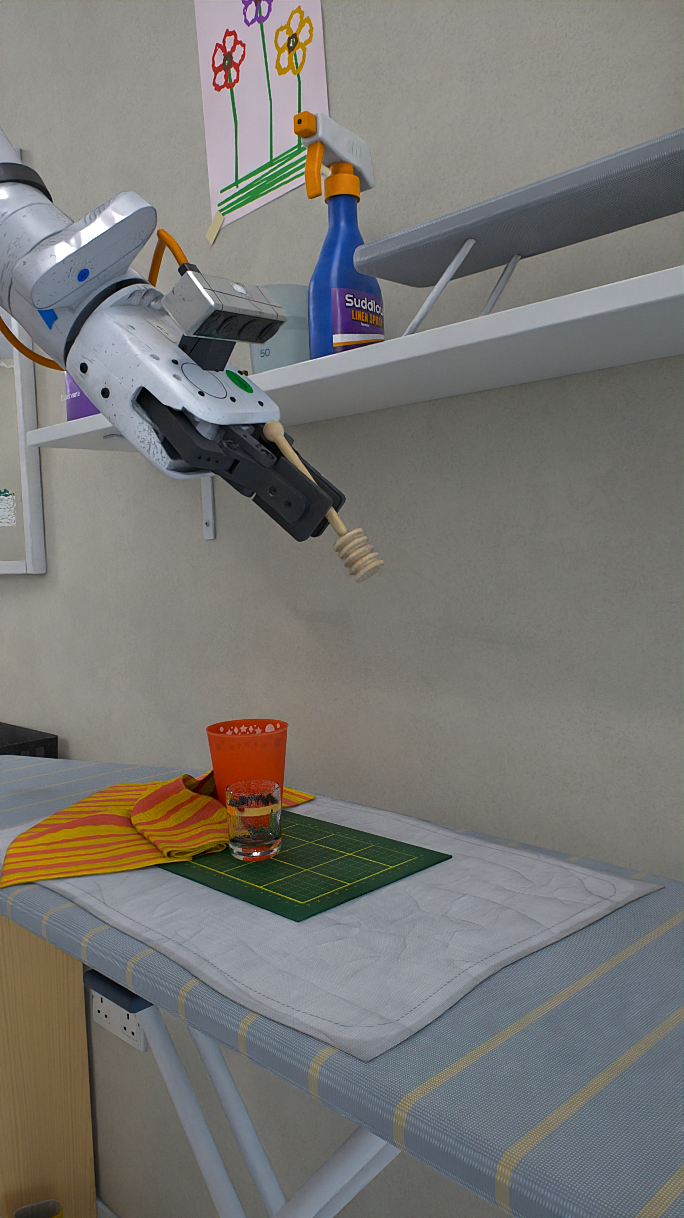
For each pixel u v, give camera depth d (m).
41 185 0.574
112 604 1.344
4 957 1.381
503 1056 0.480
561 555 0.803
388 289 0.921
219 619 1.162
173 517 1.217
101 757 1.402
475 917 0.656
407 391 0.834
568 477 0.792
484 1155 0.407
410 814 0.954
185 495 1.194
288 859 0.786
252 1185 1.205
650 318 0.590
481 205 0.674
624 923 0.639
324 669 1.031
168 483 1.219
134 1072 1.403
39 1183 1.430
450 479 0.883
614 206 0.647
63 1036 1.452
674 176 0.597
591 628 0.787
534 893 0.696
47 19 1.347
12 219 0.546
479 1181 0.407
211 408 0.507
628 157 0.591
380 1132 0.451
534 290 0.802
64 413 1.401
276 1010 0.533
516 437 0.826
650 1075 0.458
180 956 0.610
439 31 0.853
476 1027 0.509
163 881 0.751
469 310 0.852
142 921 0.670
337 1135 1.076
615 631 0.771
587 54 0.750
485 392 0.847
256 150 1.044
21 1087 1.405
